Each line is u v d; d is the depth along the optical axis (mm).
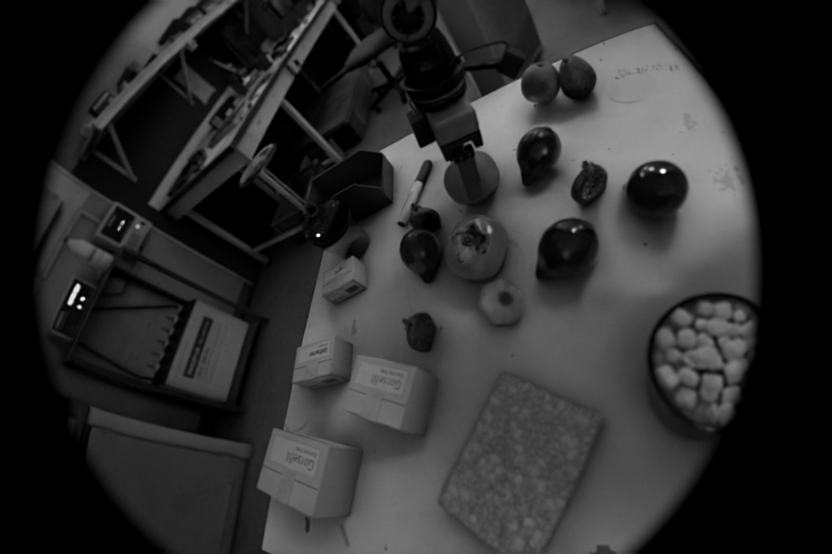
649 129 361
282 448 378
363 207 601
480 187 414
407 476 336
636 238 316
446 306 415
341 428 417
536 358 321
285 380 1710
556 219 383
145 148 1955
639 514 210
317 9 2560
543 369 312
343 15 3811
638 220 323
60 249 1433
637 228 320
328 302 562
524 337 338
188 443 1347
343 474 351
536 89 449
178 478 1248
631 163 357
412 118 369
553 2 2027
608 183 363
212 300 2150
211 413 1942
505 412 297
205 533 1255
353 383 377
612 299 304
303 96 3549
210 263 2201
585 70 405
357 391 368
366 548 319
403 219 530
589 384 281
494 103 565
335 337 450
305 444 361
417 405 338
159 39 2095
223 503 1373
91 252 1354
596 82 447
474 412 330
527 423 281
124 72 1720
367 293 515
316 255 2141
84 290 1273
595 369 284
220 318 1900
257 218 2640
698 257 271
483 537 254
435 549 283
